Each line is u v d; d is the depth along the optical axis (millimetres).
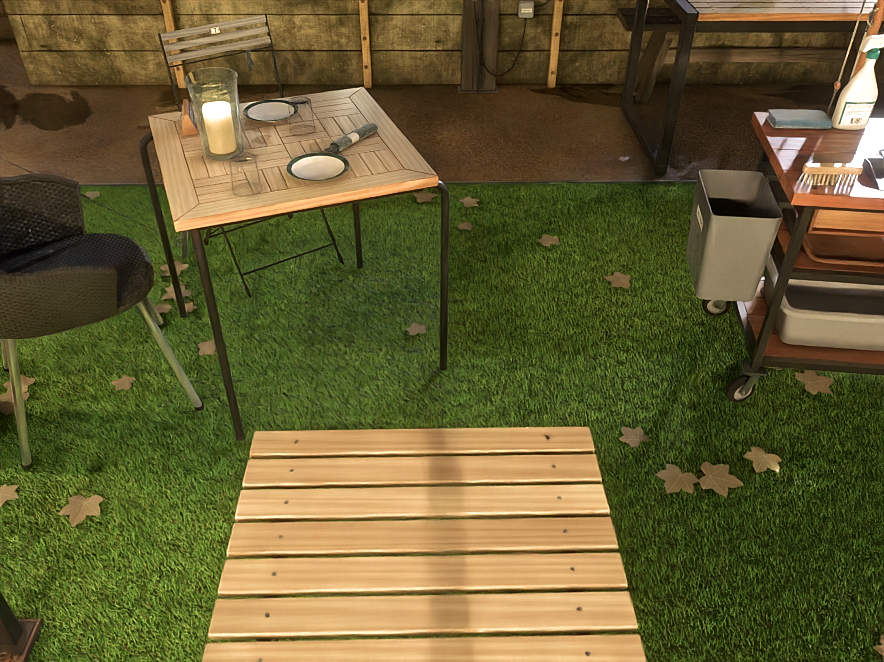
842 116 2314
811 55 4419
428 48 4538
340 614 1106
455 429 1397
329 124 2393
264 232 3334
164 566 2021
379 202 3551
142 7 4356
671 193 3628
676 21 4203
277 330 2801
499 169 3797
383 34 4482
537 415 2463
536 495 1279
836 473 2287
